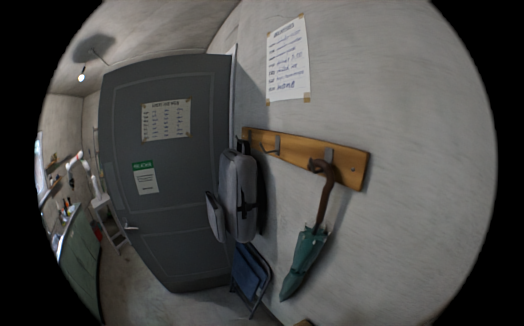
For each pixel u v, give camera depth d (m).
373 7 0.102
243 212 0.559
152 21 0.474
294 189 0.469
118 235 1.286
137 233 0.699
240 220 0.567
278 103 0.475
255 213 0.597
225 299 1.045
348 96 0.269
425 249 0.118
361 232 0.275
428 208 0.136
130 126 0.573
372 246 0.245
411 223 0.167
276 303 0.729
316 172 0.308
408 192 0.181
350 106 0.272
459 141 0.064
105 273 0.508
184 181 0.828
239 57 0.680
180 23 0.716
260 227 0.655
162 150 0.718
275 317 0.805
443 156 0.107
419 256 0.126
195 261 0.990
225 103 0.830
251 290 0.755
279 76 0.444
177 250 0.890
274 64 0.452
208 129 0.826
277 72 0.448
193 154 0.819
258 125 0.601
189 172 0.832
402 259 0.166
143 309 0.459
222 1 0.555
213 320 0.736
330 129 0.329
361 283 0.249
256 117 0.606
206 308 0.871
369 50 0.186
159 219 0.783
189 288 1.019
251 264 0.811
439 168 0.117
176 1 0.364
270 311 0.879
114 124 0.502
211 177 0.909
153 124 0.652
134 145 0.615
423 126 0.140
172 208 0.818
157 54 1.187
